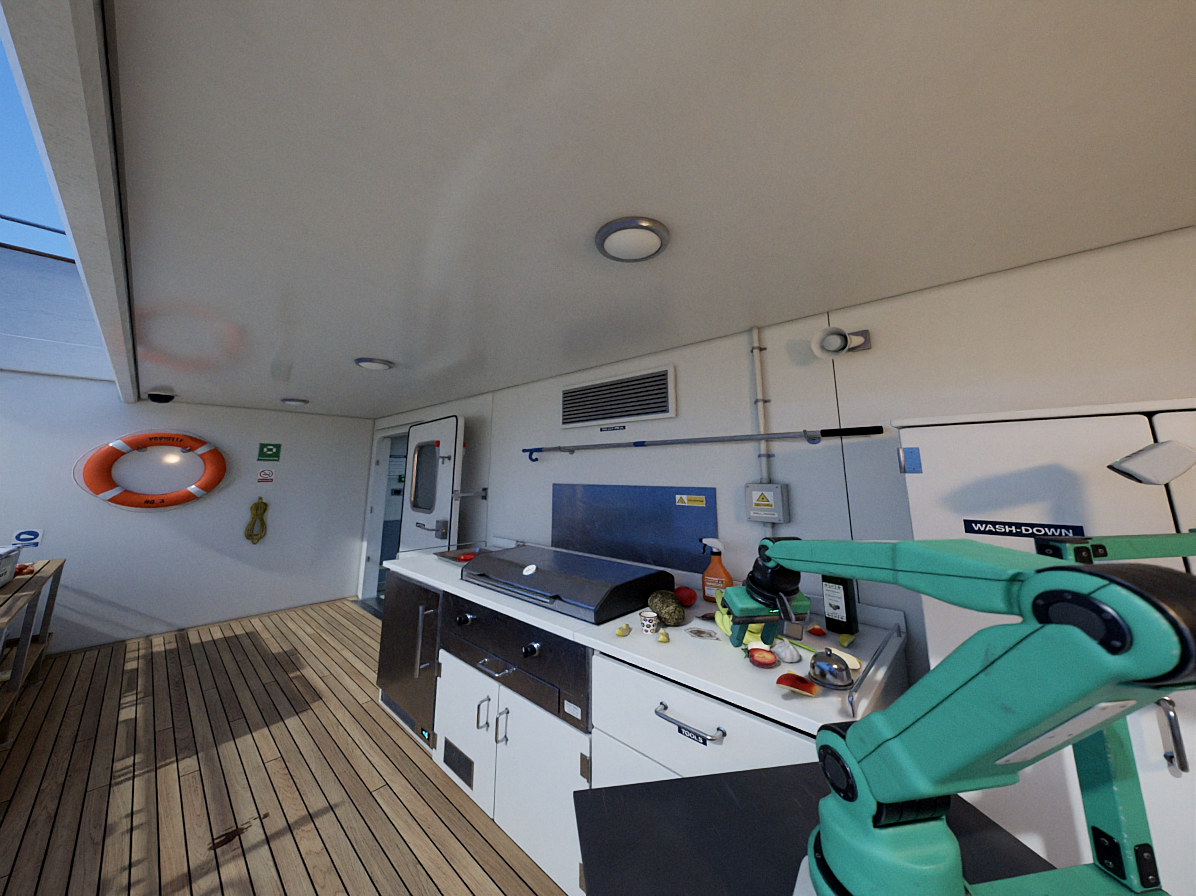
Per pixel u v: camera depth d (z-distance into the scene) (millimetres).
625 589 1298
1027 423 753
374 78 573
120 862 1219
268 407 3451
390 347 1800
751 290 1236
